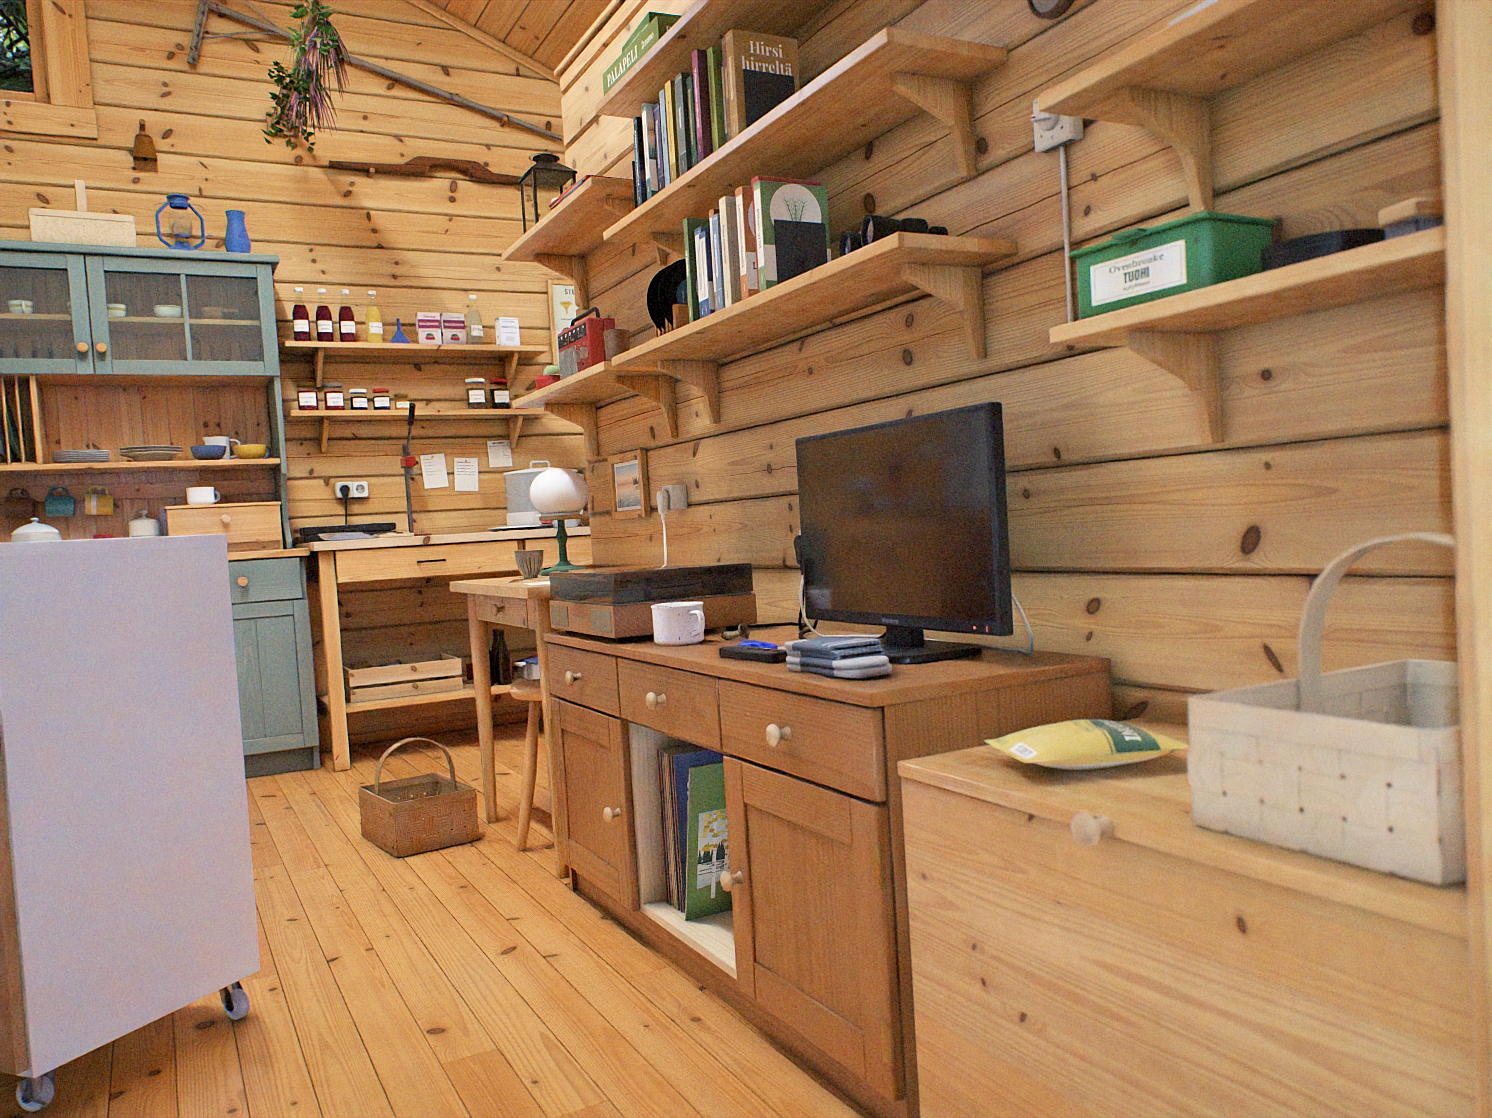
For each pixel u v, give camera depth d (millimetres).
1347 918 900
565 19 4893
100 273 4218
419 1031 2000
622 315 3288
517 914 2588
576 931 2454
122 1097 1827
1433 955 841
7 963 1711
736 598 2449
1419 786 876
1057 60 1710
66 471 4303
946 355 1993
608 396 3366
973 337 1888
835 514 1999
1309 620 1128
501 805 3655
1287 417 1412
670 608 2212
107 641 1868
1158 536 1605
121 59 4527
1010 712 1597
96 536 4397
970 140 1881
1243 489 1476
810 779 1647
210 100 4675
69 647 1809
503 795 3797
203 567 2041
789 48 2199
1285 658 1440
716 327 2309
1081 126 1669
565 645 2606
